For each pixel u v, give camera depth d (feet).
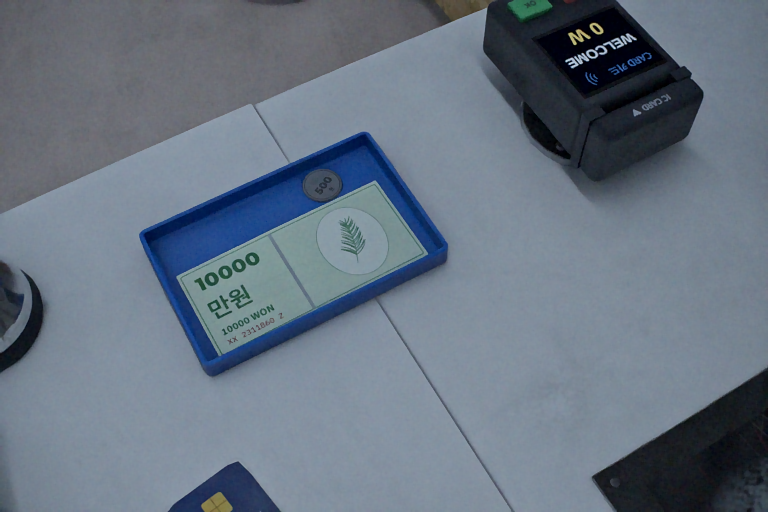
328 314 1.931
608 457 1.800
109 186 2.136
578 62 2.005
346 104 2.254
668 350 1.917
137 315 1.965
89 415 1.849
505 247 2.047
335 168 2.141
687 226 2.072
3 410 1.853
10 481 1.776
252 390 1.878
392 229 2.054
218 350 1.907
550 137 2.173
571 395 1.868
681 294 1.984
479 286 1.997
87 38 6.487
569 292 1.988
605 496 1.752
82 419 1.844
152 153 2.184
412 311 1.968
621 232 2.065
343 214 2.074
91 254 2.043
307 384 1.884
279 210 2.083
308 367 1.903
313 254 2.021
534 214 2.090
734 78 2.298
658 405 1.854
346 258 2.016
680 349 1.917
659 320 1.952
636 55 2.016
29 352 1.920
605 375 1.890
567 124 2.015
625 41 2.037
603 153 1.946
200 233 2.054
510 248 2.045
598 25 2.062
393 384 1.883
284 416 1.849
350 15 6.567
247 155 2.178
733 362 1.901
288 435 1.829
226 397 1.870
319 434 1.830
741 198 2.111
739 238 2.055
